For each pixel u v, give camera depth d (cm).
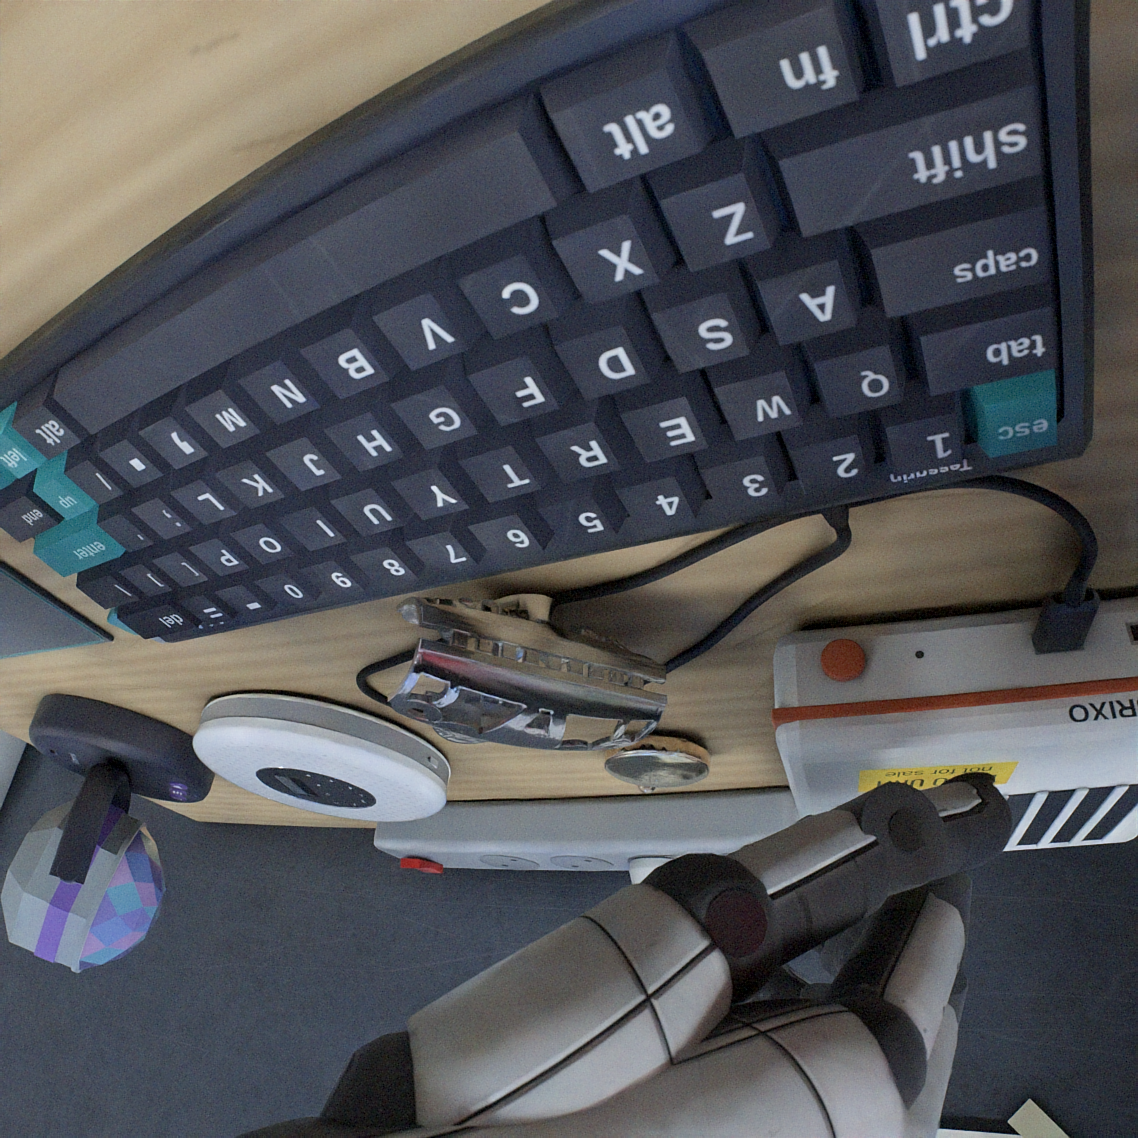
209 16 10.9
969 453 14.9
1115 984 32.7
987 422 13.3
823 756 22.6
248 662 33.5
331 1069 48.8
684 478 16.2
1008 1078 32.7
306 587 21.5
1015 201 10.2
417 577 20.0
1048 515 19.4
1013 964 35.4
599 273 12.3
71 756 44.0
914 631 23.1
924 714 21.6
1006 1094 32.3
